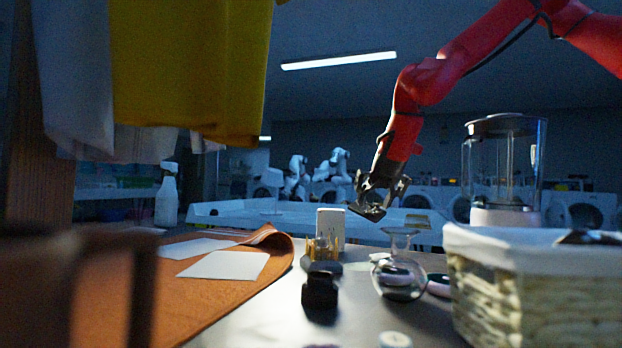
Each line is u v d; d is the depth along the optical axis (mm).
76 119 461
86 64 468
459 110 5250
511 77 3607
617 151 4581
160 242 174
